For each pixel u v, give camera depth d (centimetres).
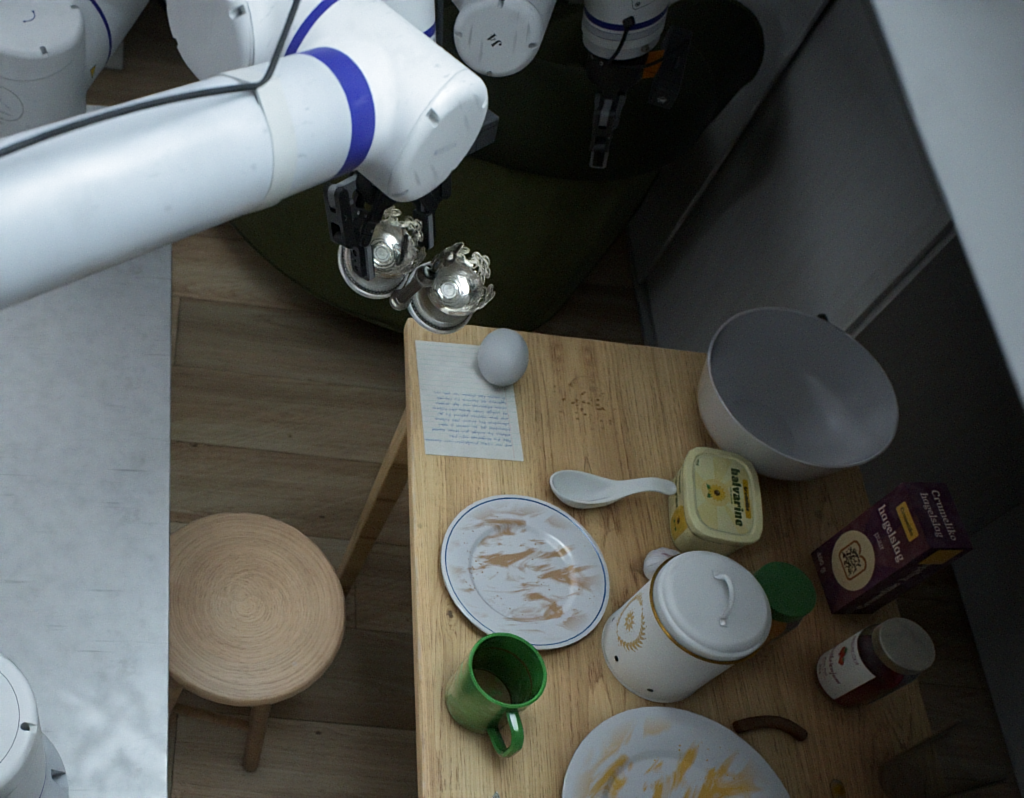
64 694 125.8
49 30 139.2
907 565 113.0
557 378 136.5
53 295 154.5
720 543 121.6
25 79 139.7
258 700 142.6
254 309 233.8
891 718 118.5
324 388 225.6
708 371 125.7
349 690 193.2
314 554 154.3
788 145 196.7
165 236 63.4
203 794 180.8
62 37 138.8
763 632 105.1
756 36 191.8
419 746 111.2
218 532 154.1
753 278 204.1
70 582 132.8
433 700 113.0
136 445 143.8
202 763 183.4
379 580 204.9
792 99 196.9
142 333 153.1
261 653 145.8
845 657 114.4
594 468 130.3
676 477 127.7
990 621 211.0
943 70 59.6
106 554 135.3
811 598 112.1
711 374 125.3
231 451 215.2
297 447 217.5
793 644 121.6
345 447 218.9
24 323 151.4
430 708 112.5
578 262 202.9
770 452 121.7
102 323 153.1
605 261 253.8
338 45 72.0
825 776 114.2
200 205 63.5
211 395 221.2
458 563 119.8
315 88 68.1
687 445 133.7
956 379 174.7
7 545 134.3
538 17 115.3
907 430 187.8
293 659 145.9
